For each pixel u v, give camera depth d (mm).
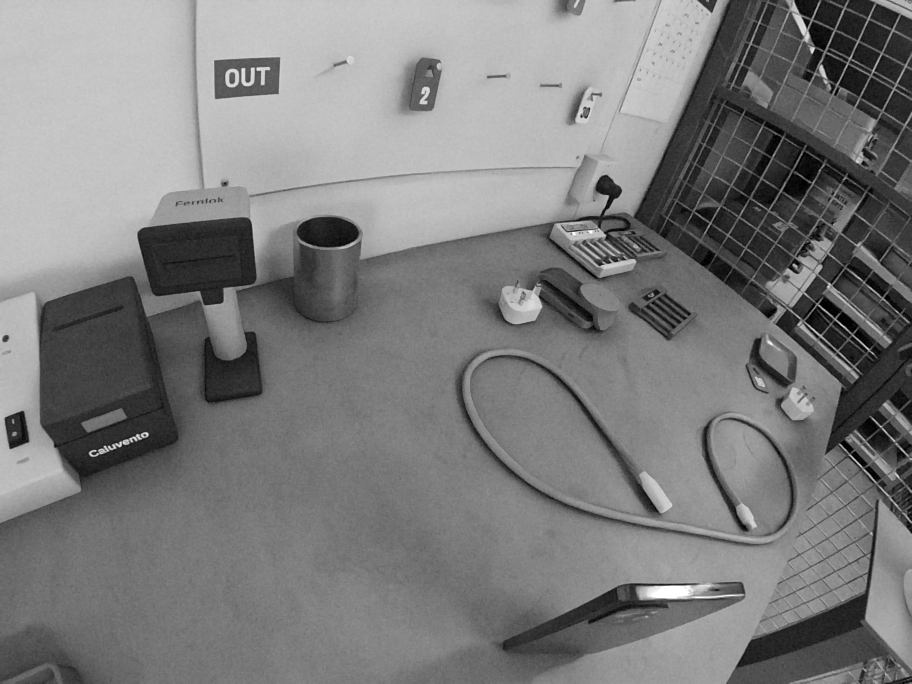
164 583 231
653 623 177
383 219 532
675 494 383
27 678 136
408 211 549
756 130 1149
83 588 206
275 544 276
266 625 234
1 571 186
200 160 337
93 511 247
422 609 268
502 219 683
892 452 1804
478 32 400
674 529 346
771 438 467
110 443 260
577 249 673
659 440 432
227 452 317
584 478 378
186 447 310
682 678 251
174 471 292
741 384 545
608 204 718
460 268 584
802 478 433
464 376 428
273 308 449
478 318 513
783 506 395
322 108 367
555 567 309
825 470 1737
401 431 374
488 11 386
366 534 299
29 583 191
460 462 364
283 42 299
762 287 789
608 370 497
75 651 176
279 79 321
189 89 286
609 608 152
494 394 430
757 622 290
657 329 587
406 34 359
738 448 448
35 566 201
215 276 242
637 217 969
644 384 494
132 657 189
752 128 1114
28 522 219
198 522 270
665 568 322
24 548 205
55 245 286
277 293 468
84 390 237
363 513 311
